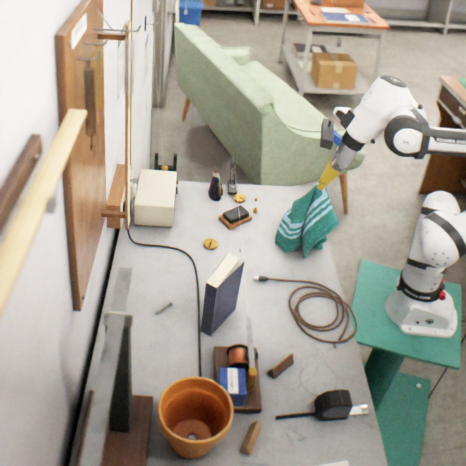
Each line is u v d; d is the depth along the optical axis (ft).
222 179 9.762
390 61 15.921
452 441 4.537
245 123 8.164
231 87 8.510
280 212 5.067
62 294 2.647
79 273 2.856
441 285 4.083
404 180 9.775
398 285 4.235
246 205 5.167
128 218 3.598
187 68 10.814
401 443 4.605
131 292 4.008
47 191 1.793
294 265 4.350
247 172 8.437
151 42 8.078
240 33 17.931
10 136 1.783
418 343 3.944
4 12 1.673
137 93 6.290
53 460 2.387
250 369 3.036
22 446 1.861
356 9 12.764
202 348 3.500
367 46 17.170
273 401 3.064
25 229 1.594
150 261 4.363
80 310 2.929
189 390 2.872
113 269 4.247
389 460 4.413
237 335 3.620
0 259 1.456
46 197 1.760
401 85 3.844
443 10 18.798
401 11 20.160
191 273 4.242
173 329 3.664
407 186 9.579
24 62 1.909
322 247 4.555
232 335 3.620
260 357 3.424
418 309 4.038
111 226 4.220
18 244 1.525
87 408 2.898
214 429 2.789
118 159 4.795
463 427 4.693
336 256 7.772
